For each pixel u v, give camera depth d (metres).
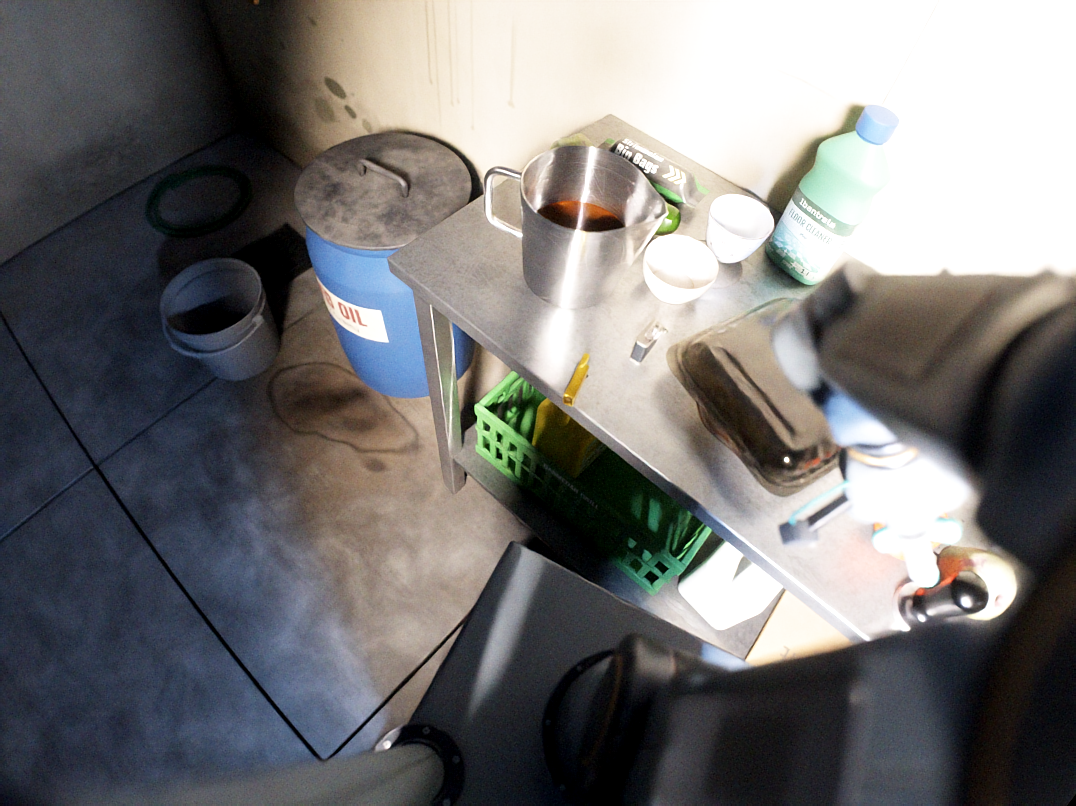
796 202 0.759
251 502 1.459
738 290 0.809
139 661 1.235
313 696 1.237
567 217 0.761
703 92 0.878
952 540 0.429
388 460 1.547
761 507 0.640
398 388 1.579
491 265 0.801
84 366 1.628
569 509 1.186
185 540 1.393
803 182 0.739
